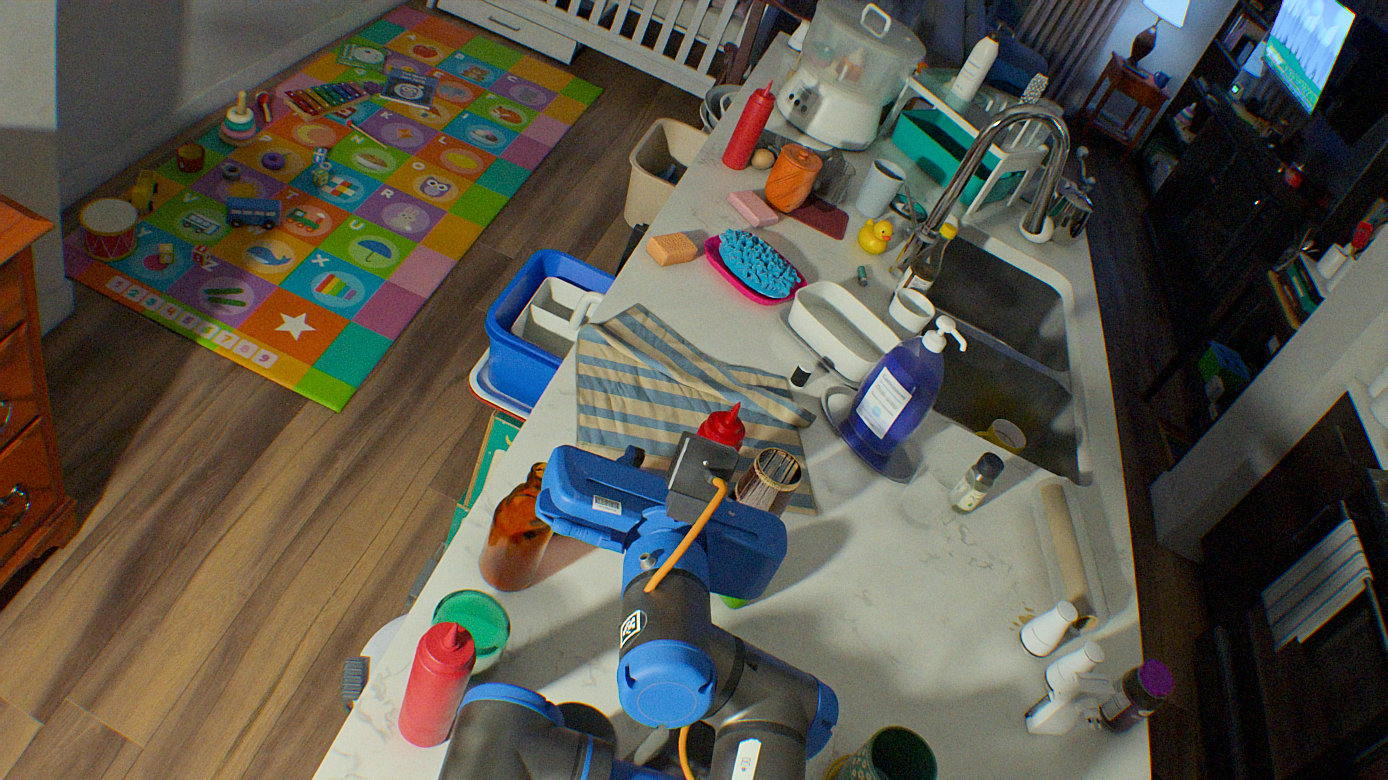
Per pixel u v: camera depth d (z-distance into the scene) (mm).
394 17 3835
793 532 1298
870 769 953
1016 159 2208
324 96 3163
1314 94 3721
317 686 1783
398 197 2977
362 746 864
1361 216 3467
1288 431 2827
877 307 1792
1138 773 1202
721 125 2094
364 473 2201
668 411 1374
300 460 2151
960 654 1248
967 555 1395
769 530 779
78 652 1604
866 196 2012
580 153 3588
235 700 1688
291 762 1650
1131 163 6310
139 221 2456
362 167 3018
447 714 848
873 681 1163
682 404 1396
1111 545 1546
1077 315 2107
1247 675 2497
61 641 1602
